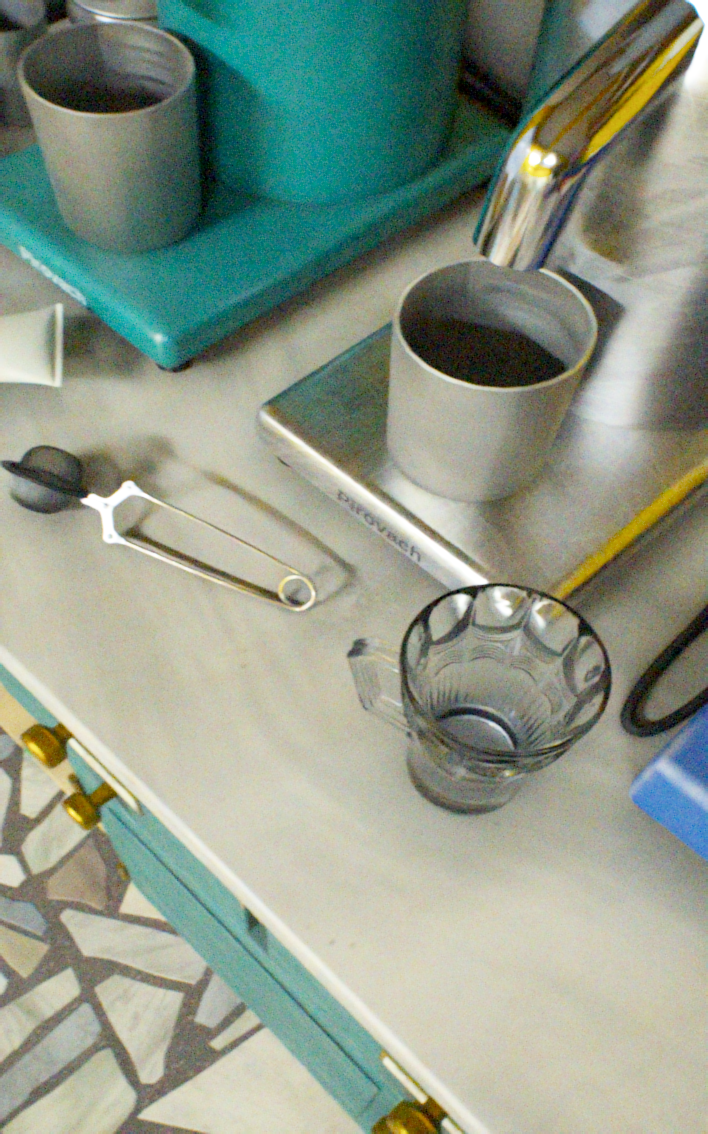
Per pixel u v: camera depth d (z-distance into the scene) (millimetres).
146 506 608
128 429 639
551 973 475
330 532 603
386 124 654
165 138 597
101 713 536
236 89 633
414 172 702
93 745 531
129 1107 1200
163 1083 1214
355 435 586
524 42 810
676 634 574
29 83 604
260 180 683
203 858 511
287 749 529
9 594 573
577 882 498
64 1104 1199
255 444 637
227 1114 1199
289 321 695
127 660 553
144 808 712
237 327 663
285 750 529
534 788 522
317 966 475
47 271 671
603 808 518
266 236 673
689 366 548
